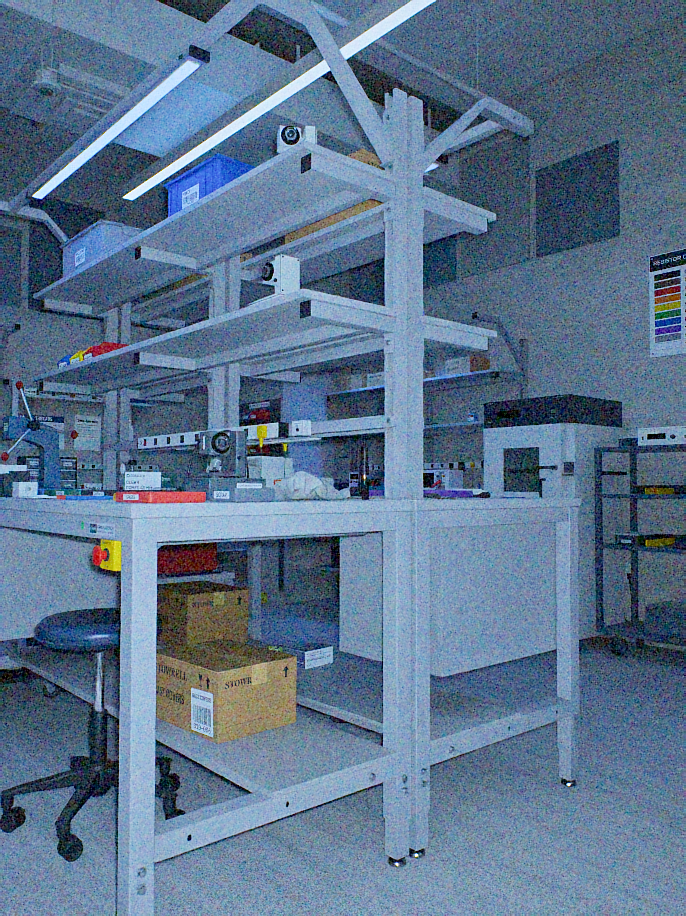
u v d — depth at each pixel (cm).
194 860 186.7
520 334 519.6
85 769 208.1
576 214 485.2
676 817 211.6
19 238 569.9
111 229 265.9
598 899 169.3
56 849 192.2
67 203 594.7
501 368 531.3
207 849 192.3
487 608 215.9
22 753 261.4
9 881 176.5
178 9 431.1
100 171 616.1
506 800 222.9
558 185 495.9
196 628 296.9
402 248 190.3
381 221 214.1
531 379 511.9
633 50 460.8
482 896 170.5
